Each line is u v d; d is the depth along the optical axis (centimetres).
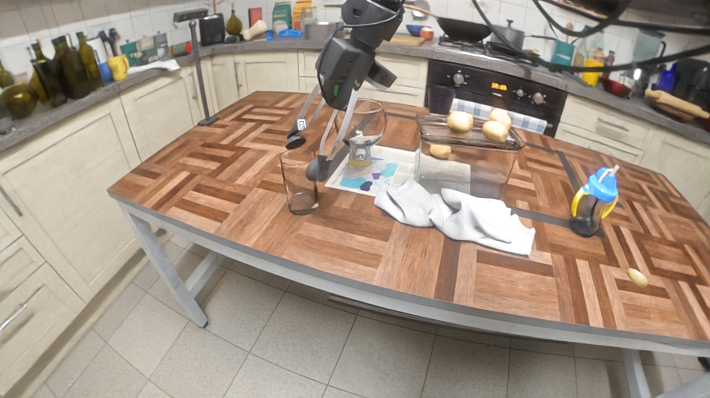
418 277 43.8
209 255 108.0
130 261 116.2
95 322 95.3
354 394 89.3
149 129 109.7
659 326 32.3
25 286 60.8
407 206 54.7
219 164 68.2
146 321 101.8
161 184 61.3
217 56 134.2
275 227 51.4
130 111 96.1
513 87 101.0
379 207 56.6
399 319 114.8
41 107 73.4
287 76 131.6
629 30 102.7
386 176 64.9
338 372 95.9
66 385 70.1
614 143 97.3
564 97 94.7
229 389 85.9
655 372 80.1
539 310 38.1
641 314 34.8
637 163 96.8
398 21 33.0
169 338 97.8
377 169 67.0
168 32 147.0
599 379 83.8
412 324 112.8
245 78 138.5
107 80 92.2
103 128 85.7
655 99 84.7
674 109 80.9
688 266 42.1
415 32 136.5
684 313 33.3
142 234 69.6
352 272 44.4
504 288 41.8
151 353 90.7
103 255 95.6
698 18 6.3
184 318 106.7
